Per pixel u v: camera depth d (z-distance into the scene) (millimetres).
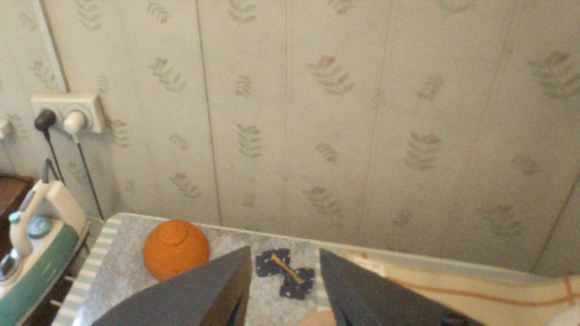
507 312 487
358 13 512
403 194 627
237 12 568
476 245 629
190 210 823
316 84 583
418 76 526
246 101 640
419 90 535
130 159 805
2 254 856
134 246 690
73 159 869
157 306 80
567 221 556
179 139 732
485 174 563
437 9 478
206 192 779
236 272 105
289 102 614
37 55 746
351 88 567
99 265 668
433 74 518
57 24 692
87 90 748
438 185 598
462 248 641
